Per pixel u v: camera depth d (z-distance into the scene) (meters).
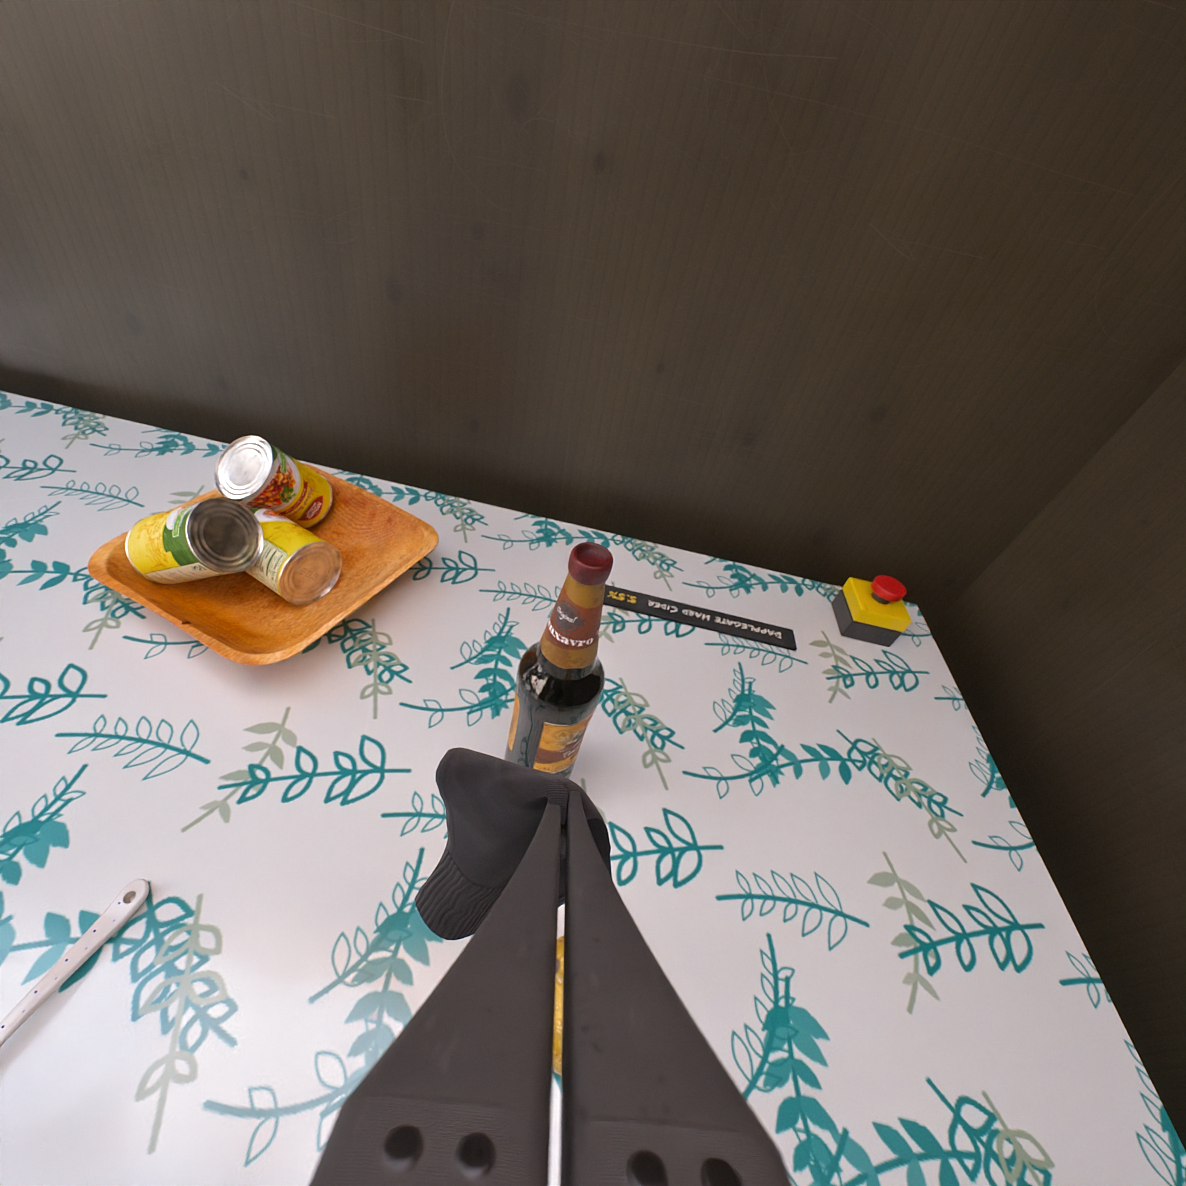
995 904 0.483
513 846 0.182
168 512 0.521
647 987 0.091
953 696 0.670
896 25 0.476
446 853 0.198
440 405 0.785
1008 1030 0.411
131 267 0.720
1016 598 0.761
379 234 0.648
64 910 0.374
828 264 0.600
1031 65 0.479
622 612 0.687
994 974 0.439
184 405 0.852
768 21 0.486
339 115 0.578
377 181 0.613
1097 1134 0.373
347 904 0.403
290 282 0.702
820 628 0.726
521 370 0.732
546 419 0.774
